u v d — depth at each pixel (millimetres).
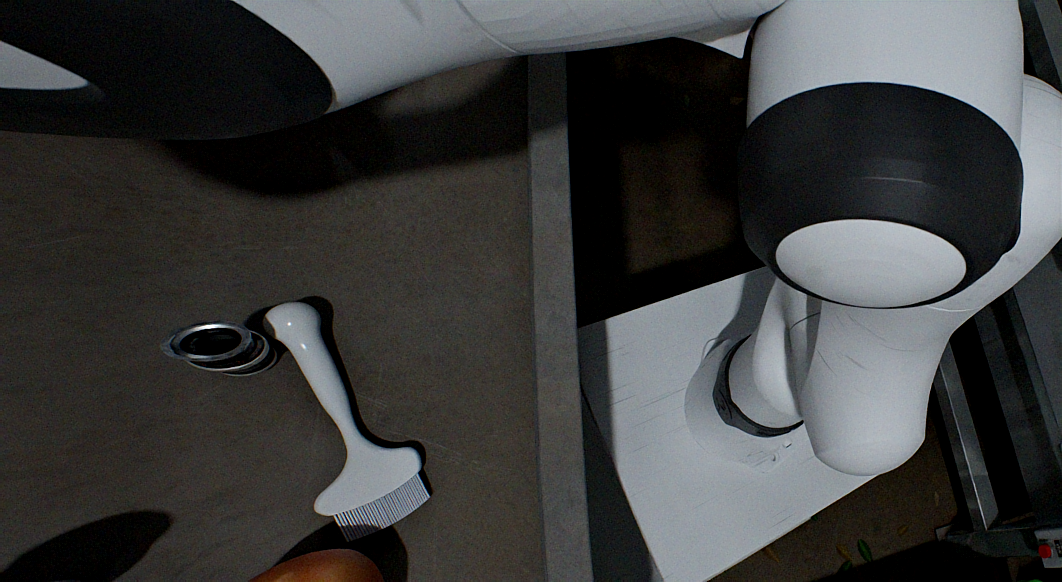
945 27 205
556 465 509
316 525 478
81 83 191
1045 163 292
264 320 484
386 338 544
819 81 202
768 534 803
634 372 802
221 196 530
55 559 447
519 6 189
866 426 486
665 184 1523
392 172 594
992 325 1389
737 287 906
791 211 201
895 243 201
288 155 559
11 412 463
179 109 193
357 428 500
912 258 206
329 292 535
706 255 1504
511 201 638
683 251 1481
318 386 493
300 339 491
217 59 182
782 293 570
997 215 207
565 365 539
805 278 227
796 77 208
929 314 383
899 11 204
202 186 529
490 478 544
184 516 461
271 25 184
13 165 507
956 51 205
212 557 458
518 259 621
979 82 207
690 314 861
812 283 228
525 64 697
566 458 514
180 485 465
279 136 562
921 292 225
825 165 191
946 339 457
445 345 565
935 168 190
